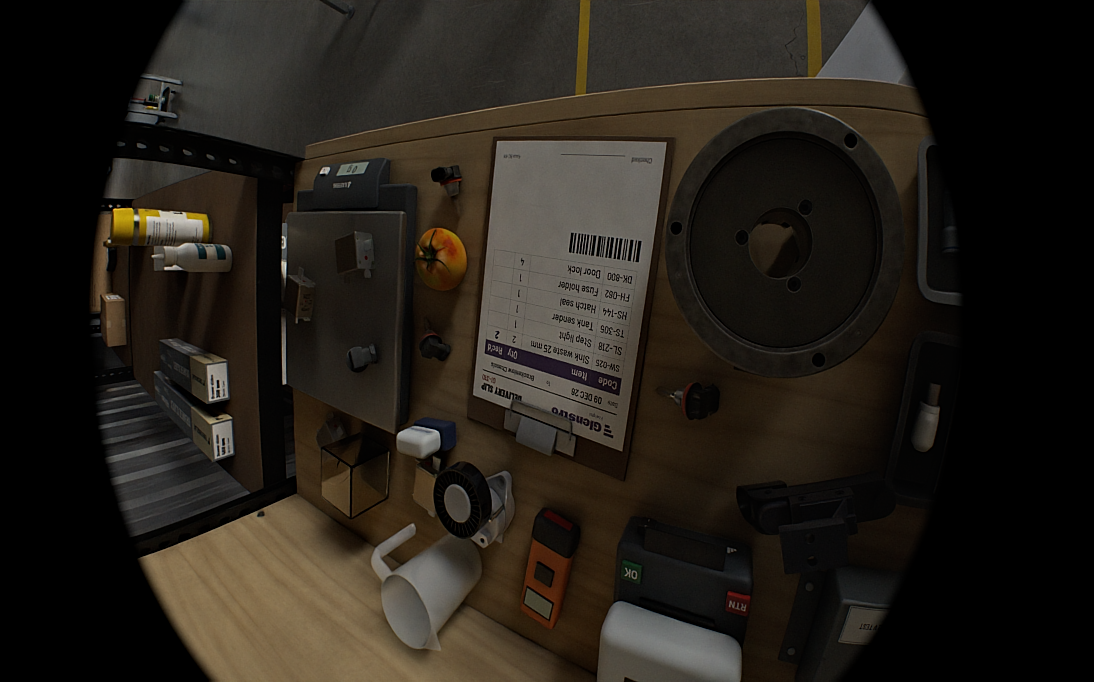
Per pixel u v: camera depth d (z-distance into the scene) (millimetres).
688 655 299
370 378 562
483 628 517
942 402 275
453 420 546
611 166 411
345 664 435
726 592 320
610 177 412
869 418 312
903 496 275
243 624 454
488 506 453
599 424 435
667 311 397
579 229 433
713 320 278
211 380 745
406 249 534
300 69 2202
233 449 787
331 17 2037
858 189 227
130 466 1259
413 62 1743
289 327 665
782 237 341
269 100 2396
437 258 473
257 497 697
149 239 676
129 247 1259
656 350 404
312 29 2131
